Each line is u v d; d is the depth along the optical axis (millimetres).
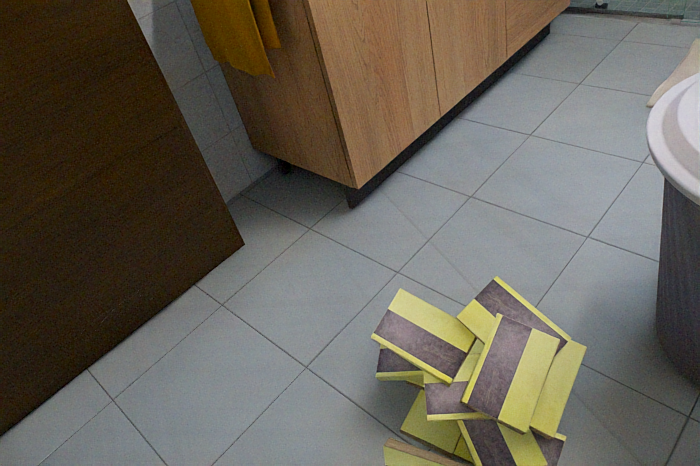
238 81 1534
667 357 1025
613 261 1222
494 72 1908
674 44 1857
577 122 1644
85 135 1126
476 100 1869
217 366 1246
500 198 1464
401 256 1381
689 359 926
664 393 975
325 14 1165
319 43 1181
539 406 873
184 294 1456
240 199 1735
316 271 1409
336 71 1245
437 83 1555
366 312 1269
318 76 1256
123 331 1357
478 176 1555
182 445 1112
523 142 1632
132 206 1257
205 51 1507
